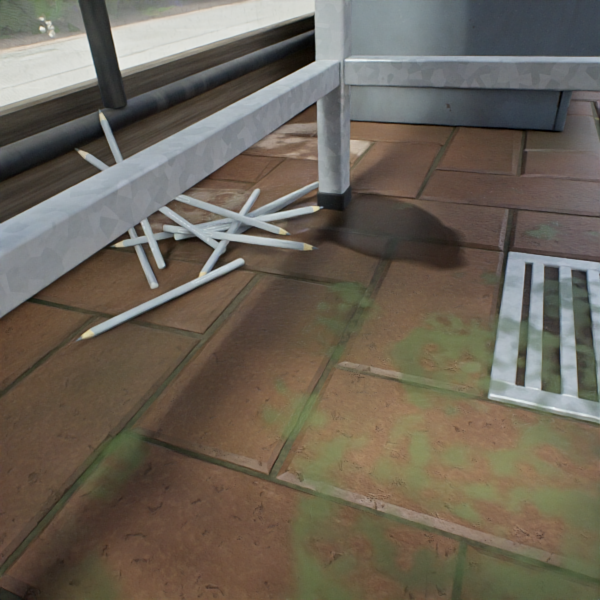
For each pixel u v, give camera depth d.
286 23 0.998
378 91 0.901
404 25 0.824
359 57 0.533
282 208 0.634
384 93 0.899
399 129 0.890
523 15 0.758
